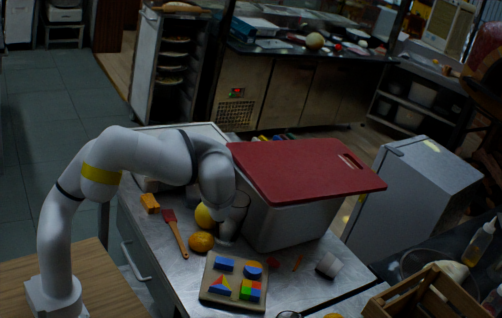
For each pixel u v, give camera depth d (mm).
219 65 3082
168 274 1119
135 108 3343
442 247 1480
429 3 8906
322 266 1224
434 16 6390
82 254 1213
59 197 959
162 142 844
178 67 3195
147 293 1854
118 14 4518
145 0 3282
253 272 1142
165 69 3128
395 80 4746
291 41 3409
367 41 4123
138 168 821
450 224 2196
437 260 1405
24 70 3905
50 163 2788
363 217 2301
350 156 1460
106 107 3628
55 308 945
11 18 4007
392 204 2142
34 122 3166
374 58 3643
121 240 2367
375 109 4614
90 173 802
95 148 797
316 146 1457
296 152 1388
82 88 3837
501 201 3384
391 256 1376
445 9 6189
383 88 4379
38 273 1105
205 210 1271
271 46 3119
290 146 1413
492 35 3139
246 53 2885
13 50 4276
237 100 3310
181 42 3044
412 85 4230
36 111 3310
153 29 2908
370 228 2275
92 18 4620
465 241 1546
